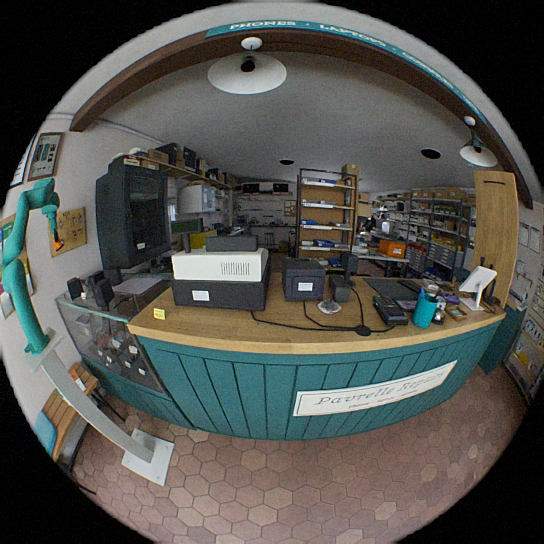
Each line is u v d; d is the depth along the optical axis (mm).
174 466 550
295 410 606
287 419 660
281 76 366
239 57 259
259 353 480
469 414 531
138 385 658
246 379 541
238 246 573
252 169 3653
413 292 730
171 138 1433
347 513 281
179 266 558
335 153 2264
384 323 512
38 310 332
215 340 451
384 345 446
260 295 568
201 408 664
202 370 538
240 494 468
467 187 1451
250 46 239
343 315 567
